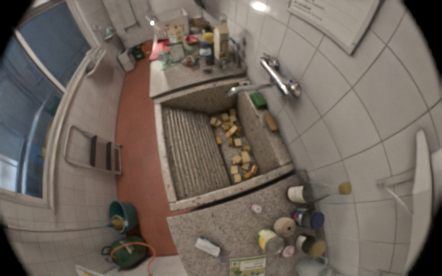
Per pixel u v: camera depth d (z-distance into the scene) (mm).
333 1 95
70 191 589
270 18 337
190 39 891
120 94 1903
